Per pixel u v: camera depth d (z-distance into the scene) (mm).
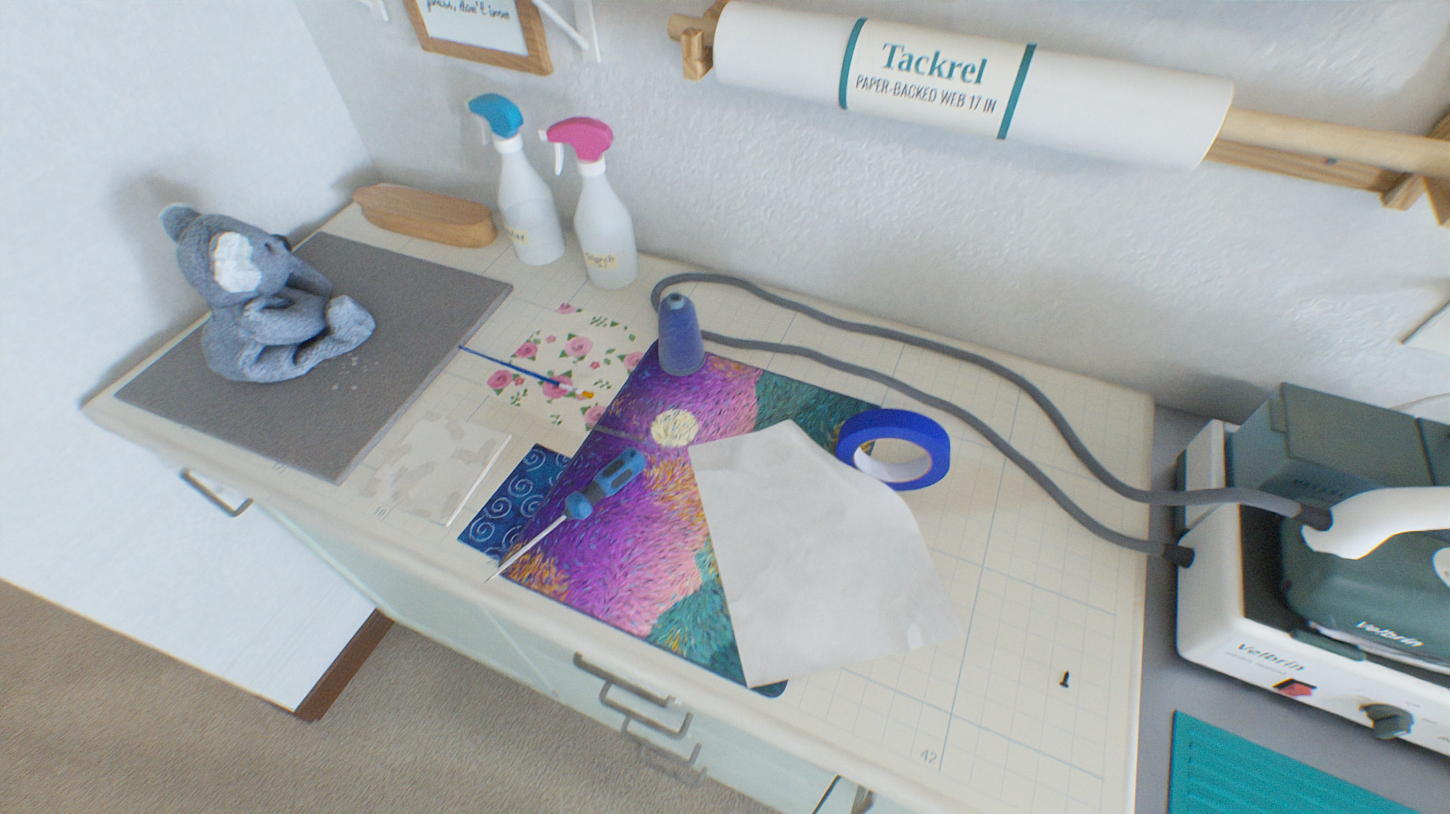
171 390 812
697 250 958
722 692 594
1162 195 644
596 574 663
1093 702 584
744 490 720
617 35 755
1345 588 498
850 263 862
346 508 718
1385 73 512
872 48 554
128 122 789
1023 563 667
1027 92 524
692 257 973
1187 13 534
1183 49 552
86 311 808
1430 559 502
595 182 861
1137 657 609
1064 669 602
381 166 1114
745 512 703
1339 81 527
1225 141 574
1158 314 739
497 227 1028
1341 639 520
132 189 813
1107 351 802
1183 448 775
